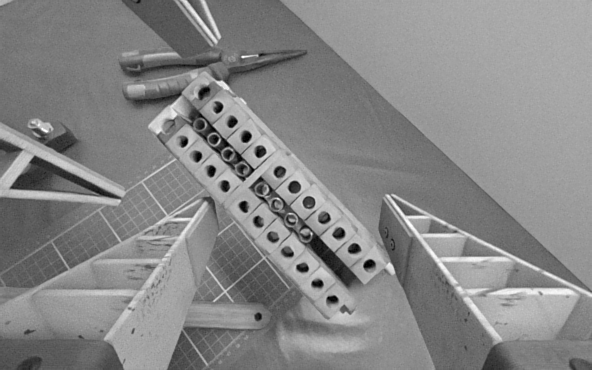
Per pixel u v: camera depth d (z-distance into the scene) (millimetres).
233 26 400
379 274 118
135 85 326
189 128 110
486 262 80
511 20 225
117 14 388
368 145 356
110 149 323
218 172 108
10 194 56
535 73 235
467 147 329
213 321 253
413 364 279
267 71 379
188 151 109
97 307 72
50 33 368
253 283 287
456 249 94
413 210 111
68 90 343
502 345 55
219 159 108
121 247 90
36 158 62
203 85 112
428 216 105
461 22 254
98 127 331
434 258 80
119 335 60
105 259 84
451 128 330
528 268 77
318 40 405
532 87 242
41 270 274
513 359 53
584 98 220
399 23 300
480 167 332
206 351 264
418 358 281
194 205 119
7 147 62
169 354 83
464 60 272
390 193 337
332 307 105
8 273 270
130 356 64
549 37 214
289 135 350
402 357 280
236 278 287
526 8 214
